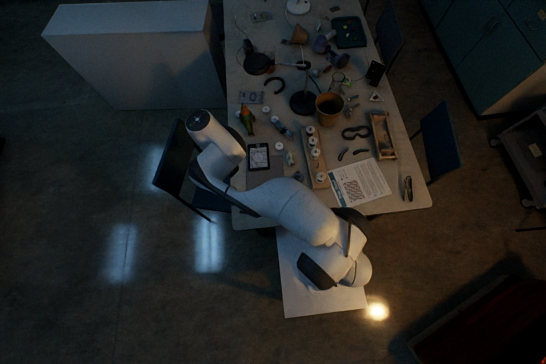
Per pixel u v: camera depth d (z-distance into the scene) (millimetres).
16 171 2085
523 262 1698
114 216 1910
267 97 1383
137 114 2275
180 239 1827
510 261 1703
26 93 2412
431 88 2289
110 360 1552
